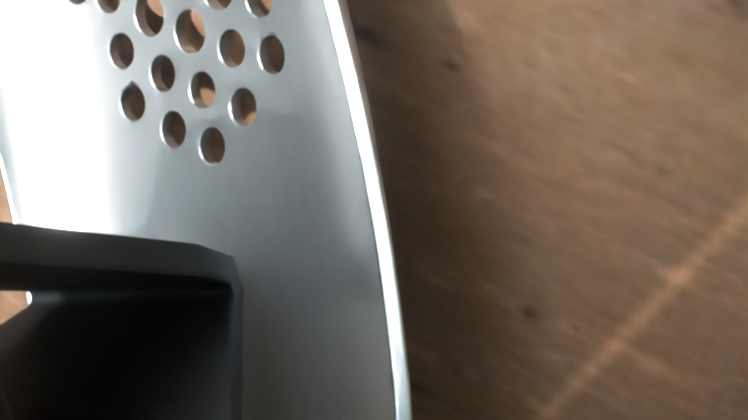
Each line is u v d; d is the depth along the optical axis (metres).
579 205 0.131
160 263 0.110
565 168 0.130
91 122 0.144
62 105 0.145
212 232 0.135
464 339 0.146
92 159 0.144
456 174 0.137
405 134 0.138
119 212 0.142
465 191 0.137
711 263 0.126
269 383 0.129
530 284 0.138
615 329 0.135
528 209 0.134
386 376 0.116
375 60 0.136
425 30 0.131
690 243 0.127
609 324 0.135
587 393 0.141
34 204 0.145
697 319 0.130
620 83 0.123
